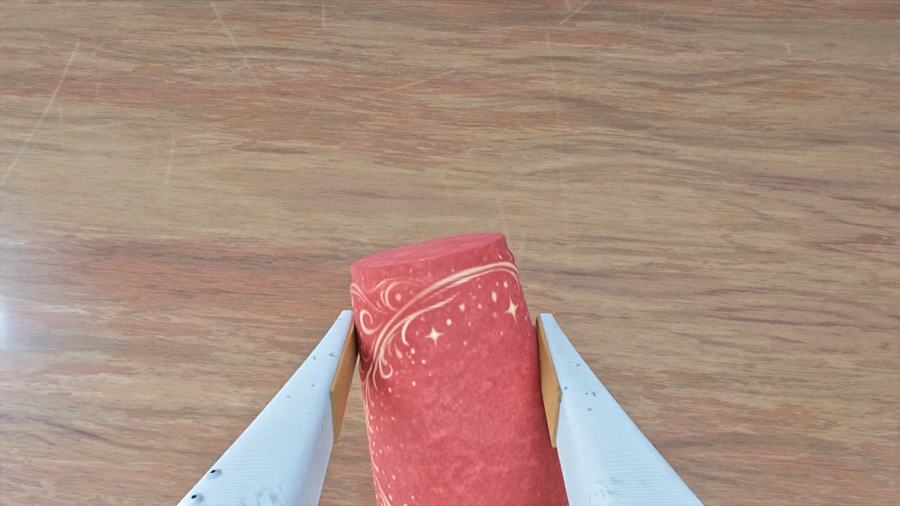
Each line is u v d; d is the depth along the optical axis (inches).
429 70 21.45
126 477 13.44
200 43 22.27
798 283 16.42
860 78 21.30
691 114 20.21
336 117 20.06
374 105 20.40
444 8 23.59
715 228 17.48
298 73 21.33
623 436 5.31
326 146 19.29
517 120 20.01
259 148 19.23
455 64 21.65
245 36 22.52
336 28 22.83
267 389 14.62
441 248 7.06
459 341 6.45
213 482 4.72
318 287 16.28
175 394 14.54
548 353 6.65
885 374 14.91
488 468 6.51
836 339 15.46
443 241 7.77
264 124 19.85
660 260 16.83
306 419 5.47
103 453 13.74
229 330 15.53
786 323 15.71
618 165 18.87
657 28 22.91
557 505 6.91
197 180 18.45
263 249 16.99
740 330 15.59
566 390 5.97
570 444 5.50
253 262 16.74
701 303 16.05
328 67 21.52
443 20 23.14
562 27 22.92
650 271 16.62
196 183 18.38
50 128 19.71
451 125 19.86
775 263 16.79
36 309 15.86
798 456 13.76
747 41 22.48
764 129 19.82
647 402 14.48
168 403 14.41
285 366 14.97
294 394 5.81
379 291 6.58
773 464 13.66
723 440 13.96
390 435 6.77
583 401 5.78
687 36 22.63
